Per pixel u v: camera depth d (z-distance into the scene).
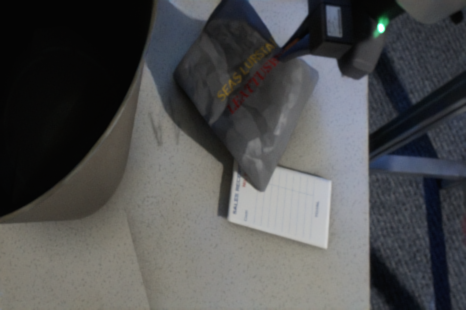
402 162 1.216
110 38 0.534
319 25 0.389
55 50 0.538
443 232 1.307
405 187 1.339
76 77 0.547
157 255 0.585
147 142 0.620
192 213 0.596
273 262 0.580
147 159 0.615
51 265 0.584
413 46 1.444
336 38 0.382
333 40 0.381
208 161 0.612
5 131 0.514
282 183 0.596
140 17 0.424
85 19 0.532
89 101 0.541
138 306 0.570
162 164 0.613
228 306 0.569
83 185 0.374
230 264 0.580
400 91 1.409
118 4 0.475
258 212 0.588
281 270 0.578
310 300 0.568
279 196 0.592
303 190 0.594
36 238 0.592
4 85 0.512
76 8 0.520
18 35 0.514
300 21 0.659
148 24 0.353
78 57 0.549
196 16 0.663
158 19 0.663
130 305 0.571
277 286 0.573
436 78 1.417
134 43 0.471
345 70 0.434
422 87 1.411
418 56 1.436
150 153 0.616
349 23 0.387
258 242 0.586
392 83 1.416
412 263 1.288
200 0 0.669
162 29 0.659
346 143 0.615
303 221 0.584
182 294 0.573
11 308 0.573
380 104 1.401
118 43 0.524
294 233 0.581
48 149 0.529
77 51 0.549
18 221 0.355
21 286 0.579
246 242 0.586
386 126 1.024
